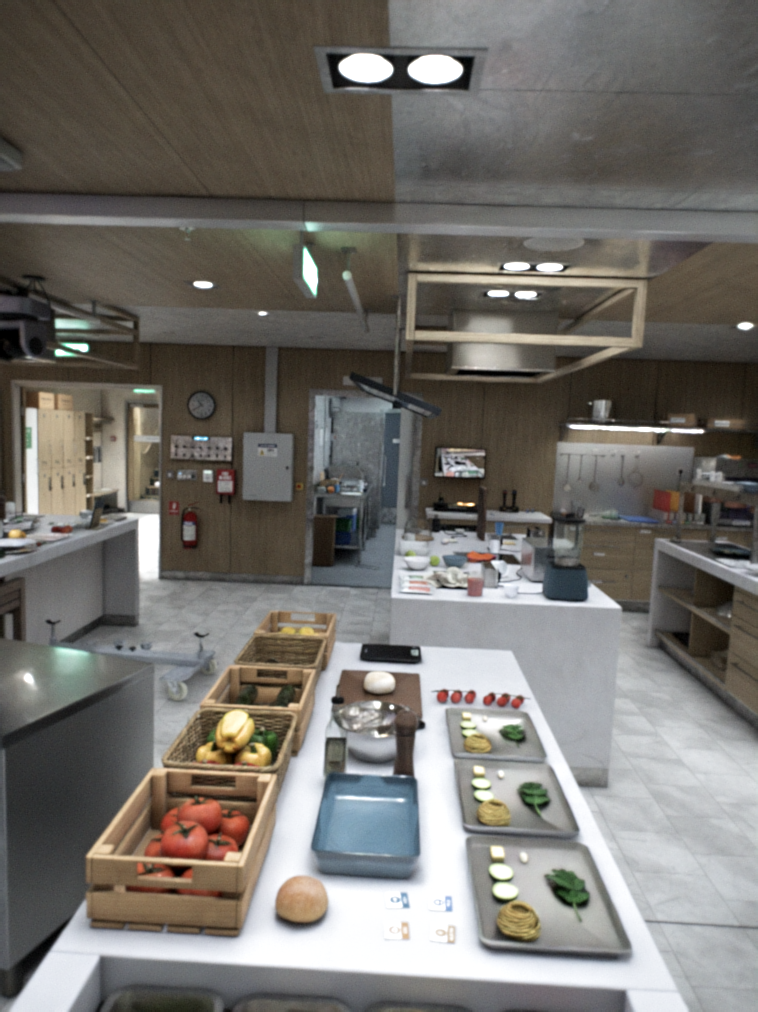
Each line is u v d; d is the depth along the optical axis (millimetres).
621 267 3079
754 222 2282
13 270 3623
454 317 4257
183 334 6847
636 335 3303
